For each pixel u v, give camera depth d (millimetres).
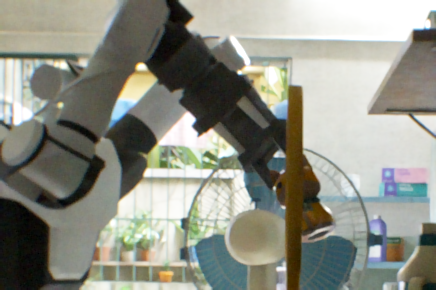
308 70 6576
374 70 6590
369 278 6545
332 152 6564
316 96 6572
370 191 6564
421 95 2129
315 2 6592
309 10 6589
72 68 2251
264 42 6573
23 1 6533
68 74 2245
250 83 1986
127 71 1897
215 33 6565
